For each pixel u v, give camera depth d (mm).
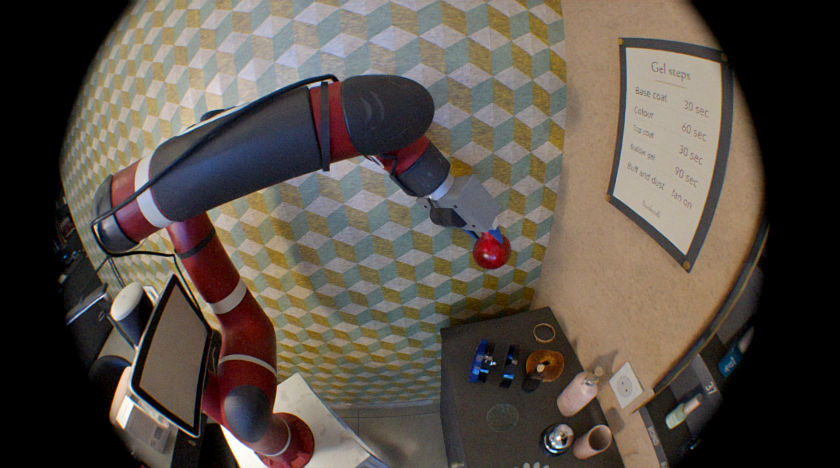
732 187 118
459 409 477
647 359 282
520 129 528
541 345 587
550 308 694
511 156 561
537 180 596
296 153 206
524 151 556
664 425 146
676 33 127
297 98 195
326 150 214
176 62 340
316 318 779
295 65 420
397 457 942
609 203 417
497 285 765
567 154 542
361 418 1149
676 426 129
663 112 216
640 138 284
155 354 204
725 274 135
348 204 590
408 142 266
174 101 391
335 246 645
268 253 639
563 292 621
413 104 237
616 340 386
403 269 699
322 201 580
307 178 548
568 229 585
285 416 574
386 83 224
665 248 259
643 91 244
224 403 308
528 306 841
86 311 910
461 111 503
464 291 763
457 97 487
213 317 768
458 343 638
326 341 846
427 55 438
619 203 370
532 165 575
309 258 657
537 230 674
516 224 657
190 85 384
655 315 283
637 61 230
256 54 390
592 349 469
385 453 964
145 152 431
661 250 280
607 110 365
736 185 110
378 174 561
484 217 399
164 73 342
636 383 289
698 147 165
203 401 280
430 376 1031
